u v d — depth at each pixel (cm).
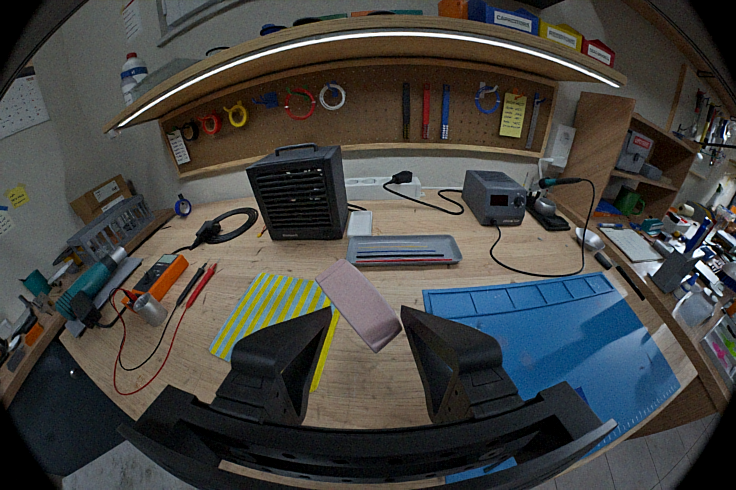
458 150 51.2
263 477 10.1
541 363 16.5
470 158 52.2
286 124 47.1
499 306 23.9
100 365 14.3
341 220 37.6
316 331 10.2
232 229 45.6
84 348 15.3
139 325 22.1
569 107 37.4
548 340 18.4
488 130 44.7
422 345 10.3
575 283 24.2
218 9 27.0
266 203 35.9
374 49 32.0
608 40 21.1
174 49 31.8
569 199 45.4
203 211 57.0
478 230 38.8
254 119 45.9
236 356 5.8
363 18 19.9
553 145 42.0
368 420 15.3
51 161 25.9
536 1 21.0
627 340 14.0
